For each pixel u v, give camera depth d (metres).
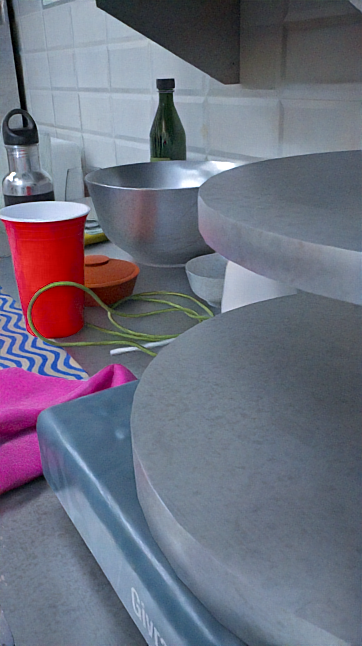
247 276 0.575
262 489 0.247
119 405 0.370
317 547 0.217
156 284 0.788
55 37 1.545
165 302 0.717
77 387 0.521
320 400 0.311
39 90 1.742
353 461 0.263
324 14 0.765
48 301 0.610
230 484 0.251
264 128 0.917
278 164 0.338
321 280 0.188
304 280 0.193
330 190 0.263
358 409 0.302
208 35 0.885
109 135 1.402
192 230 0.787
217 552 0.216
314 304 0.437
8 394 0.510
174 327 0.654
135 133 1.287
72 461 0.324
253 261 0.211
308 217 0.217
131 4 0.811
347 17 0.735
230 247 0.224
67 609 0.314
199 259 0.743
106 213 0.811
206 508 0.237
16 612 0.314
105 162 1.458
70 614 0.311
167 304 0.719
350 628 0.185
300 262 0.192
